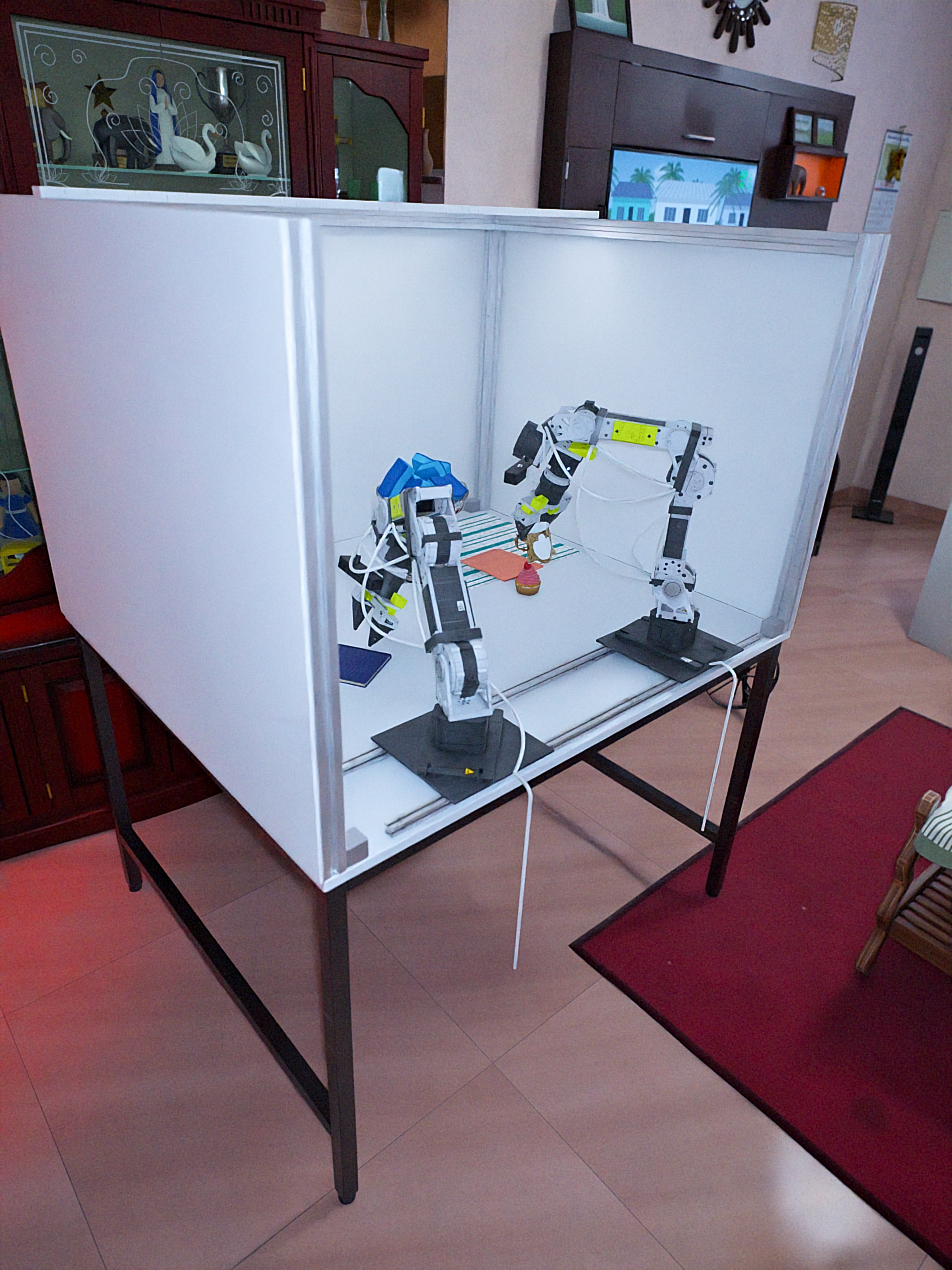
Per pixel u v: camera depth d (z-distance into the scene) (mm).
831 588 4293
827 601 4144
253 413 911
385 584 1648
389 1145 1669
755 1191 1619
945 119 4675
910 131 4482
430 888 2299
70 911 2174
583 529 2337
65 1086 1751
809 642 3734
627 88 2939
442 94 2615
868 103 4129
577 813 2610
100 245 1102
